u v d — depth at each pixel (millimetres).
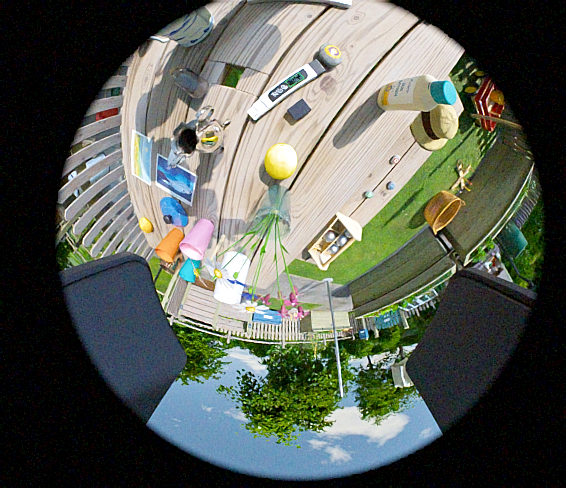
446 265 1007
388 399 5651
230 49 68
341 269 1979
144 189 226
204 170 236
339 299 3166
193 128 106
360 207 660
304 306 3435
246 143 211
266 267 518
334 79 130
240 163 239
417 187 987
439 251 1148
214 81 110
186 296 2190
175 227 346
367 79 121
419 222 1326
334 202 318
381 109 159
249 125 187
